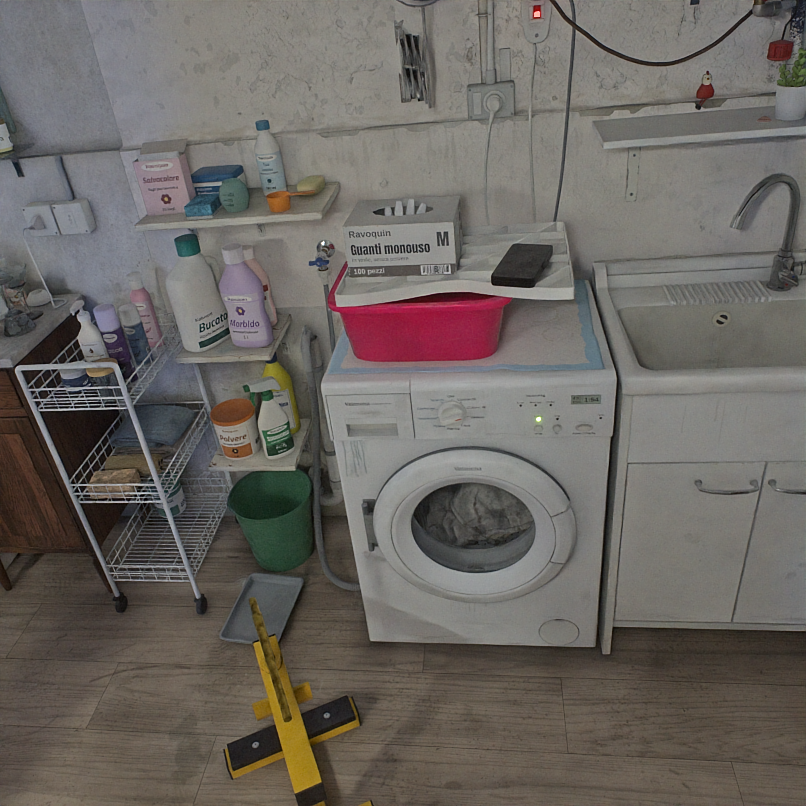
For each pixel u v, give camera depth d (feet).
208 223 5.408
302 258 6.298
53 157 6.070
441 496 6.225
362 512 5.465
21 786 5.635
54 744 5.915
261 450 6.867
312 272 6.361
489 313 4.702
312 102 5.676
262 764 5.543
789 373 4.415
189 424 6.921
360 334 4.930
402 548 5.518
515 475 4.973
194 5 5.396
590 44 5.225
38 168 6.139
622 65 5.280
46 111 5.964
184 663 6.464
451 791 5.245
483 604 5.954
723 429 4.731
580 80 5.364
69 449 6.550
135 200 6.196
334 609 6.806
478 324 4.744
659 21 5.097
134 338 6.119
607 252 5.956
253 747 5.514
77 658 6.641
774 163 5.425
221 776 5.529
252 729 5.838
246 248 6.071
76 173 6.122
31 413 6.073
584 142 5.501
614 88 5.366
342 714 5.663
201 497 8.017
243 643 6.582
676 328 5.681
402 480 5.144
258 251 6.313
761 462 4.839
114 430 7.014
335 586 7.050
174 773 5.591
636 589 5.606
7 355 5.748
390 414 4.969
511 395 4.767
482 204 5.854
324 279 6.138
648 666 5.938
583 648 6.150
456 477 5.053
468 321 4.731
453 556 5.924
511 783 5.247
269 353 5.999
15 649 6.810
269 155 5.543
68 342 6.580
